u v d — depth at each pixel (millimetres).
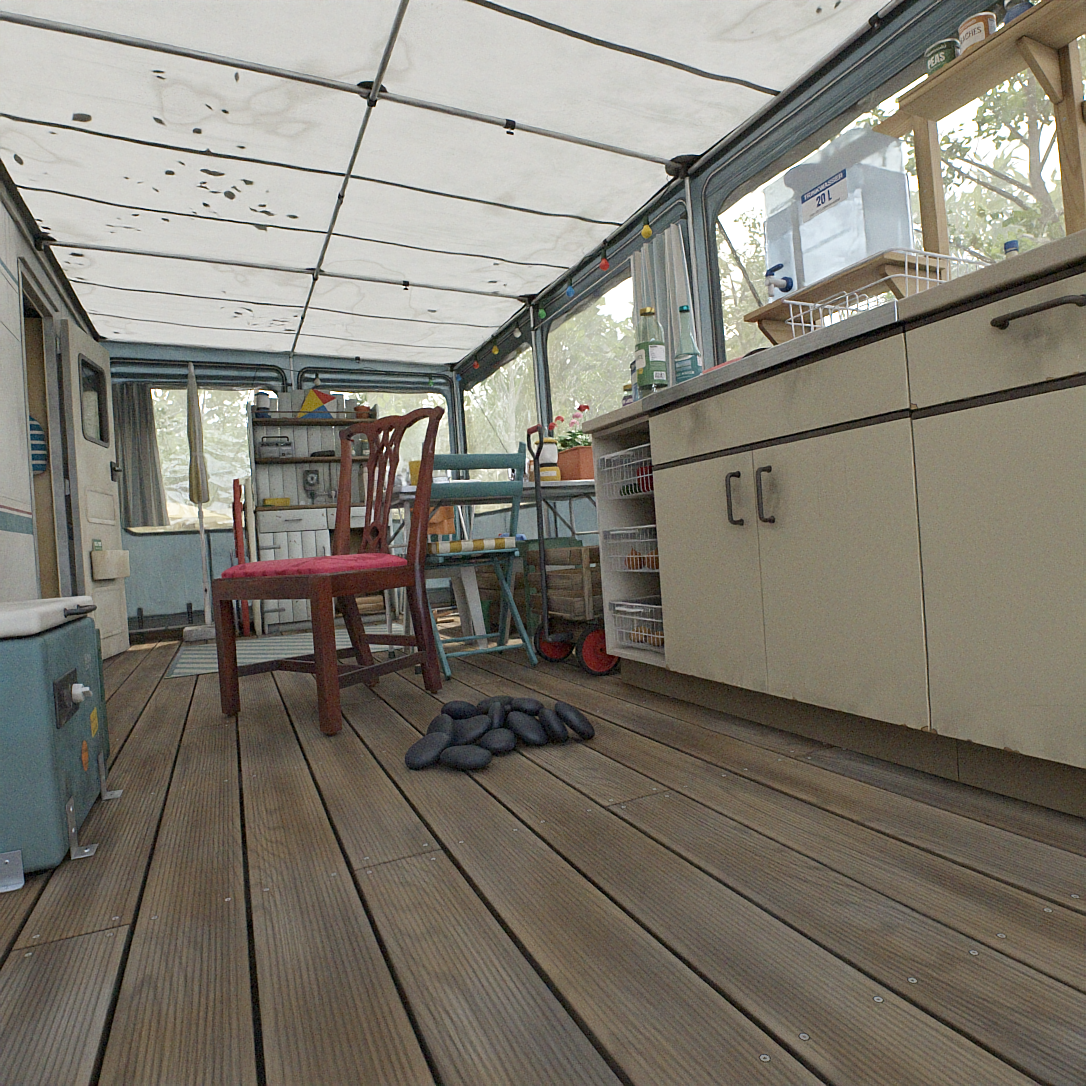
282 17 1849
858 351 1266
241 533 4387
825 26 1925
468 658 2960
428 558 2664
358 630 2444
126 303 3870
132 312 4015
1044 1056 580
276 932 882
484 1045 656
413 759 1506
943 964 719
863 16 1899
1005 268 999
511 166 2639
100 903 983
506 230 3132
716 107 2316
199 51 1969
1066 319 944
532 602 2658
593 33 1924
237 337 4558
